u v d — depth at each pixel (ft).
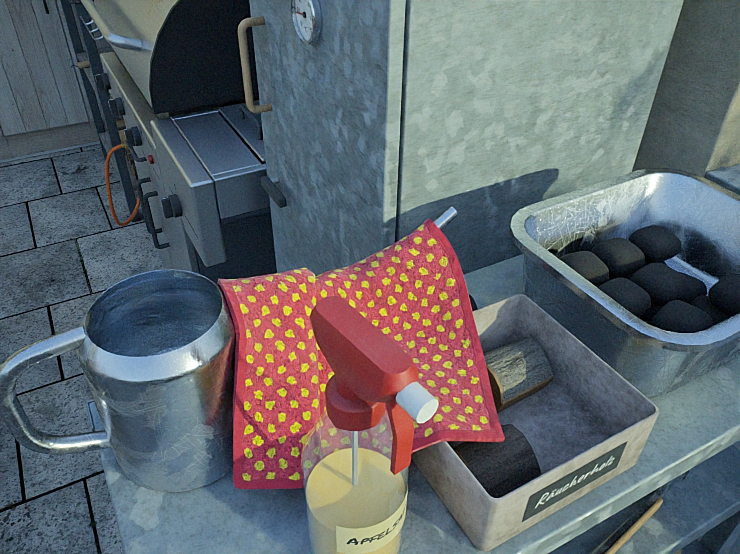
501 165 2.542
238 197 3.874
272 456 1.580
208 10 4.151
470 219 2.633
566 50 2.364
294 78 2.795
